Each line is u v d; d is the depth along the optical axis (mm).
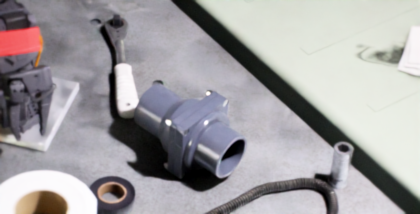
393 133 1996
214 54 2109
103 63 2073
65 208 1772
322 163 1922
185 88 2037
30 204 1782
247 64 2182
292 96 2096
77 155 1902
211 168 1829
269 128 1976
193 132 1821
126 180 1841
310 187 1873
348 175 1906
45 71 1709
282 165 1913
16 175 1862
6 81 1692
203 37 2143
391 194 1960
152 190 1855
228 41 2207
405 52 2140
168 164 1872
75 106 1987
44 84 1707
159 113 1867
